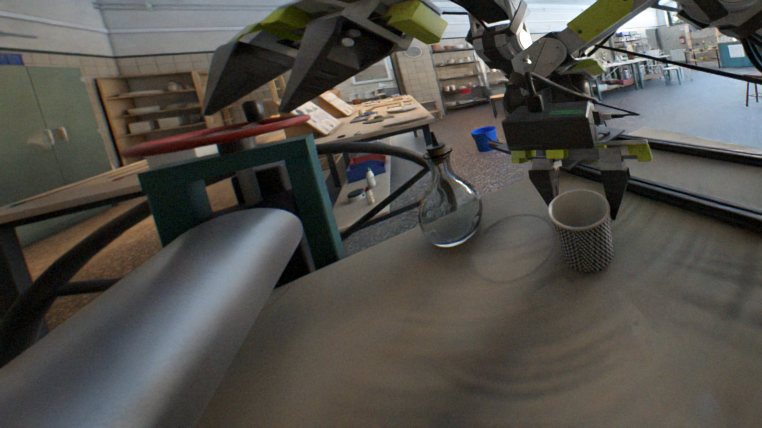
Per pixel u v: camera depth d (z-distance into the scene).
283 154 0.268
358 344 0.180
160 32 3.381
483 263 0.240
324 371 0.166
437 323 0.188
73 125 2.109
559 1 6.997
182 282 0.148
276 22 0.153
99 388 0.099
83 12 2.957
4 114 1.758
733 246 0.222
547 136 0.173
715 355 0.148
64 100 2.093
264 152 0.261
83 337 0.116
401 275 0.238
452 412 0.138
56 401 0.094
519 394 0.142
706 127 2.351
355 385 0.156
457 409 0.139
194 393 0.114
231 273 0.164
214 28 3.632
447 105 5.015
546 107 0.203
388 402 0.146
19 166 1.764
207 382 0.121
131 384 0.103
